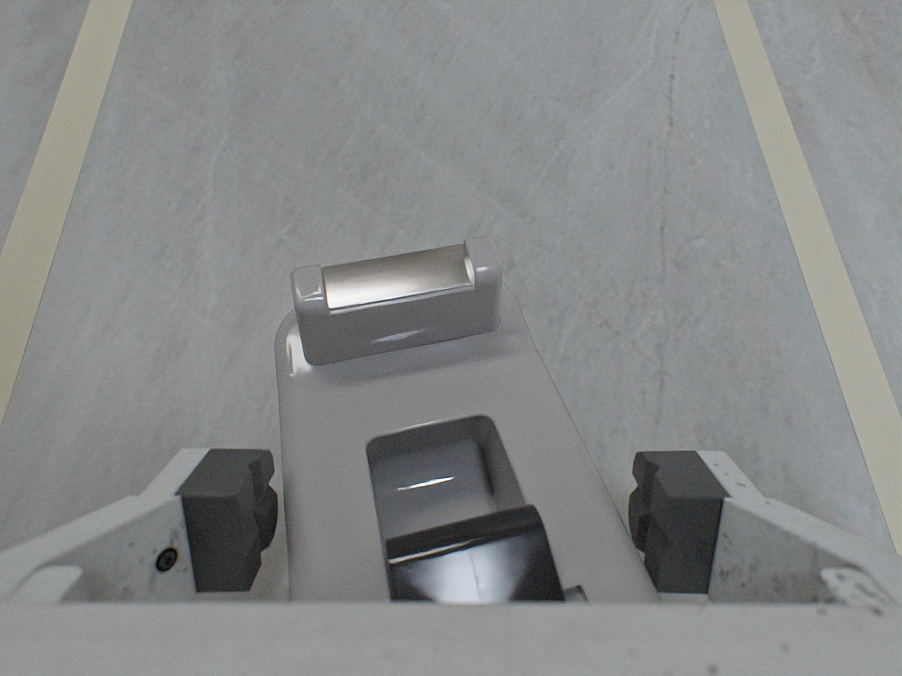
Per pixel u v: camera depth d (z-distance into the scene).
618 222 0.185
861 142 0.207
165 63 0.203
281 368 0.129
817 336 0.172
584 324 0.169
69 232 0.171
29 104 0.191
